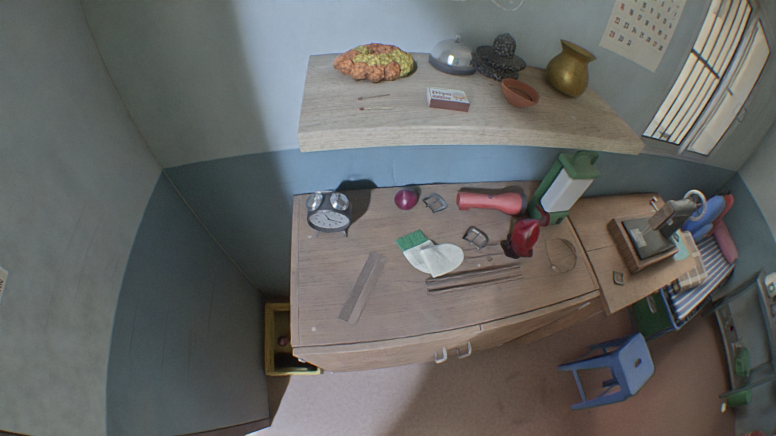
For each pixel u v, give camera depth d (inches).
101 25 9.71
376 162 26.78
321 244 25.29
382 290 22.88
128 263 16.78
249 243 36.39
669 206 21.81
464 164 28.27
